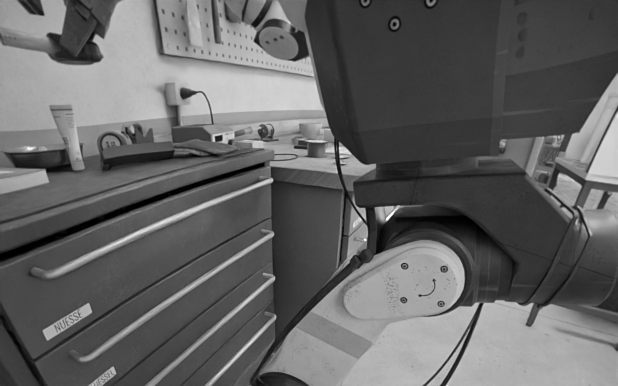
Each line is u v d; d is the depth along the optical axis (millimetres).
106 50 748
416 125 271
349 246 926
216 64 1085
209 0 941
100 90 766
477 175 304
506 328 1859
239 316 841
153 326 578
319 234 906
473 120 252
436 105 254
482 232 352
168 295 593
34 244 661
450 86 240
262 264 874
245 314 865
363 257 377
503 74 223
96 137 798
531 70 220
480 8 203
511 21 202
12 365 376
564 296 342
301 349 534
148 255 523
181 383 695
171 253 570
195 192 578
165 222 488
